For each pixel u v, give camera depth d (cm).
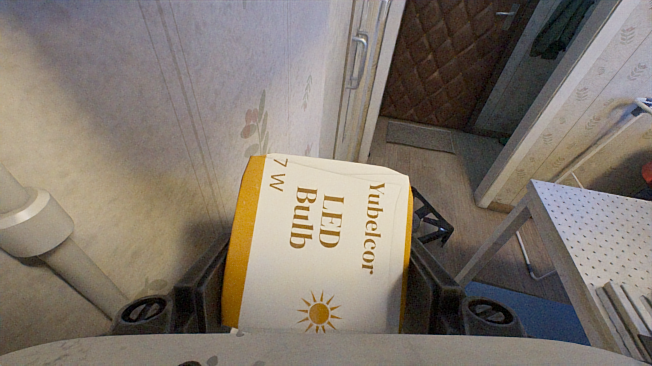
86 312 9.5
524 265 162.8
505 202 189.6
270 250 8.8
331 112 70.2
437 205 195.0
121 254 10.4
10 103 6.3
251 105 18.3
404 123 276.5
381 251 8.8
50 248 7.0
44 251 6.9
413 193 177.1
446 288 7.1
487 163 236.4
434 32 224.0
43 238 6.7
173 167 12.1
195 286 7.3
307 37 26.8
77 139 7.9
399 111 275.4
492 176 183.0
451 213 190.1
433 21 219.3
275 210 9.0
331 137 80.8
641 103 122.8
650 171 128.6
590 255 66.6
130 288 11.3
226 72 14.5
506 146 173.8
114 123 8.9
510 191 182.9
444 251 166.5
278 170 9.2
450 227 158.5
